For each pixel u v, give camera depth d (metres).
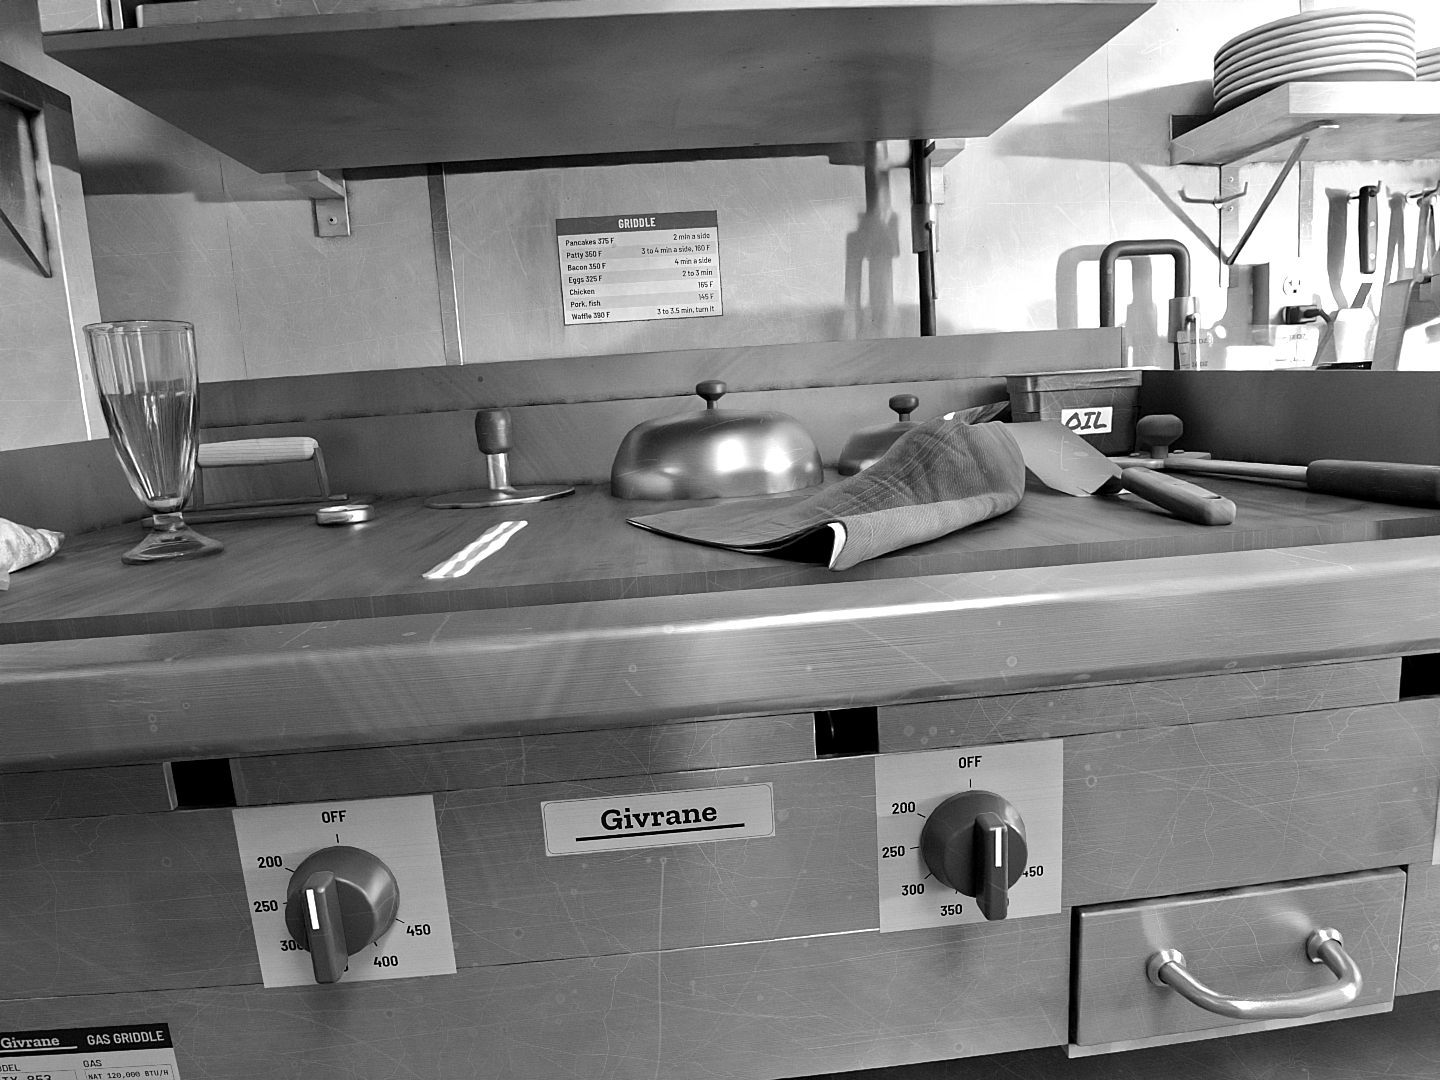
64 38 0.670
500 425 0.970
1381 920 0.463
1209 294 1.270
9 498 0.815
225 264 1.170
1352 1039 0.532
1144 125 1.226
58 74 1.117
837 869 0.439
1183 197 1.246
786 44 0.778
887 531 0.497
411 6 0.701
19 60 1.111
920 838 0.439
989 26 0.760
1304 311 1.206
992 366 1.122
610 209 1.195
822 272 1.227
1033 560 0.520
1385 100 0.997
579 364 1.086
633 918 0.436
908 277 1.237
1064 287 1.254
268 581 0.564
